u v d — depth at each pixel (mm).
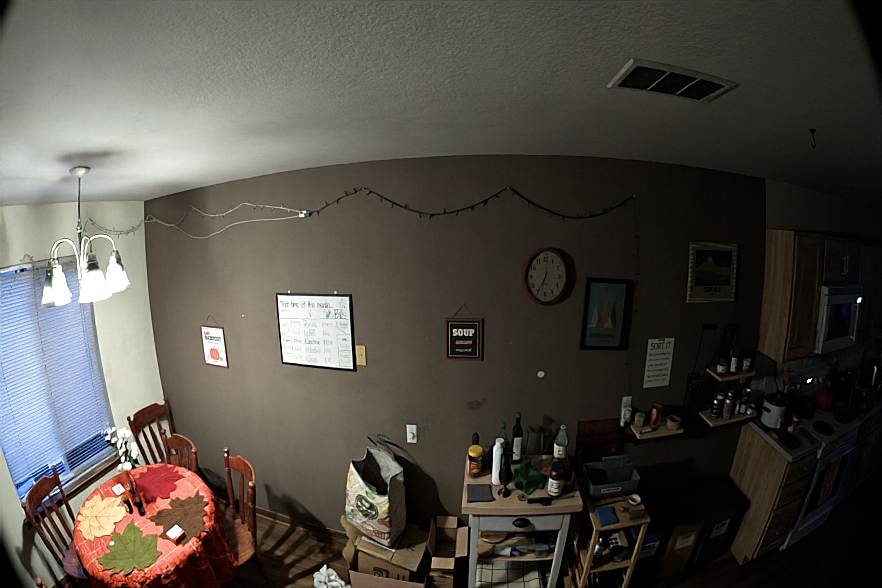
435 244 2047
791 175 1316
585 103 1001
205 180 2039
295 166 2018
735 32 405
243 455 2489
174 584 1087
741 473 1718
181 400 2560
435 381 2140
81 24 284
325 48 661
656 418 1809
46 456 1202
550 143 1608
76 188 1284
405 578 1894
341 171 2087
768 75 485
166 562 1114
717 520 1541
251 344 2335
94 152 879
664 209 1802
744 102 679
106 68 444
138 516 1320
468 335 2068
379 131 1399
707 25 426
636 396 1950
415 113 1181
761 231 1668
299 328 2240
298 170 2131
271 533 2371
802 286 1358
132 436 2144
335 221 2127
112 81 503
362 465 2125
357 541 2003
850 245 1197
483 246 2006
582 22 547
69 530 1102
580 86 868
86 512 1126
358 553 1923
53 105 442
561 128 1326
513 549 1796
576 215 1901
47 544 807
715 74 594
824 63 307
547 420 2058
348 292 2164
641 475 1995
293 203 2160
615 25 531
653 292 1868
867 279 1153
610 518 1484
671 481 1961
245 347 2348
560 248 1937
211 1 407
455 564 1926
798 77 418
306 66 734
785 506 1227
